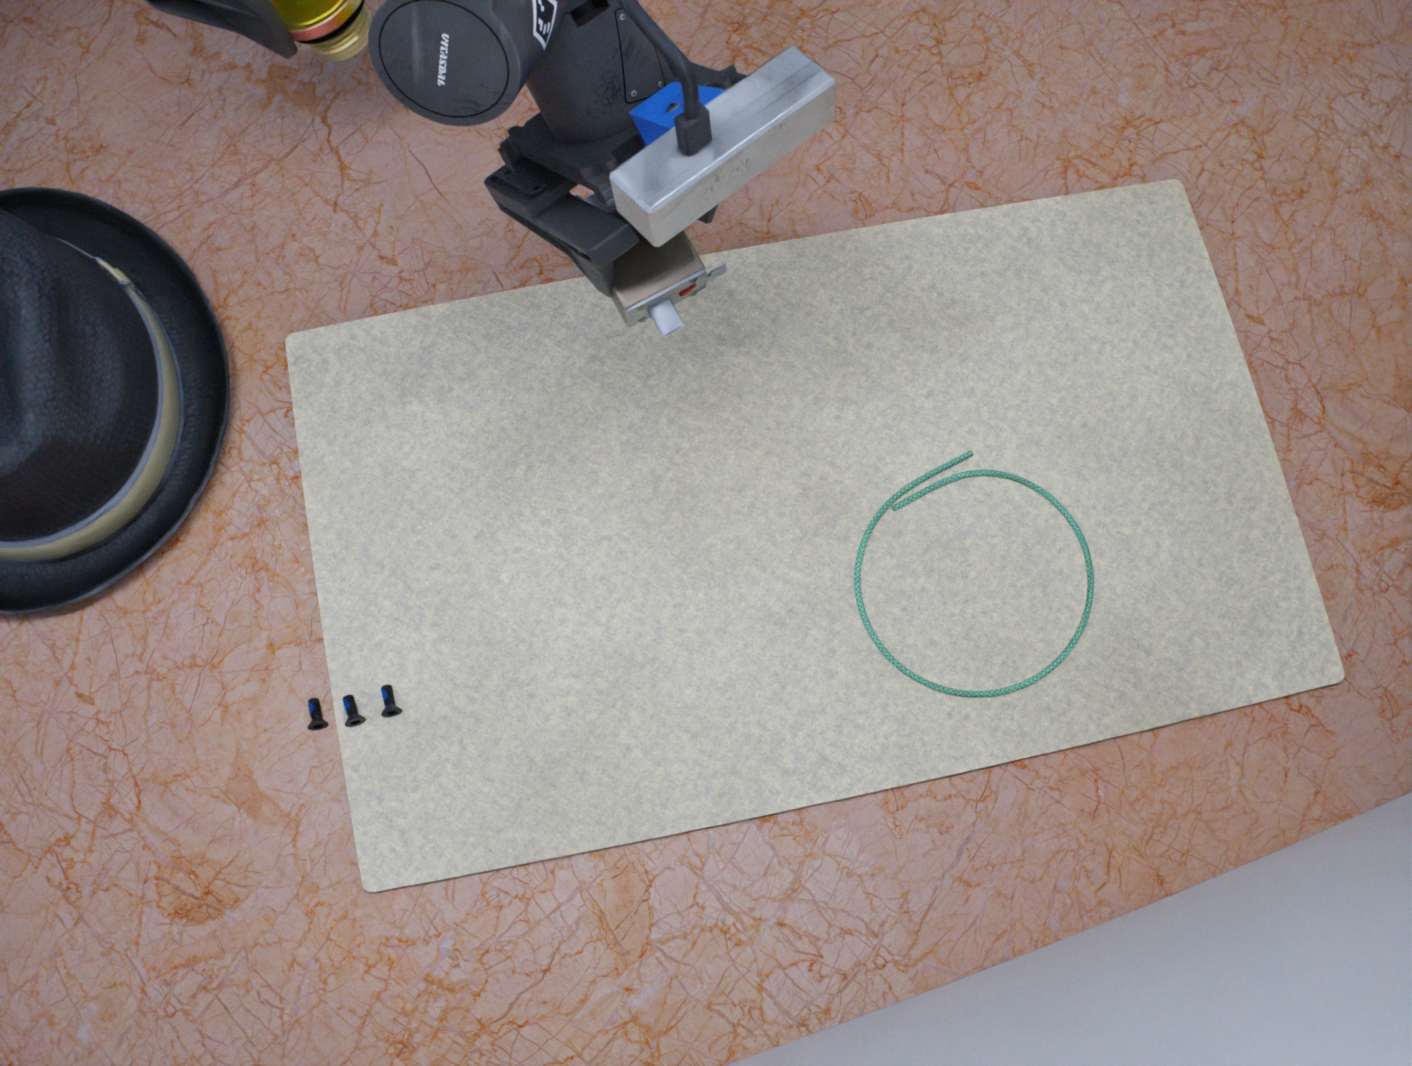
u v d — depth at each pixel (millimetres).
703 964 681
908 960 683
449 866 688
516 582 729
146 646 719
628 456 749
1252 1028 365
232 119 808
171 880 686
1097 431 758
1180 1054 368
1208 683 720
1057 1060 420
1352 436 765
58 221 783
